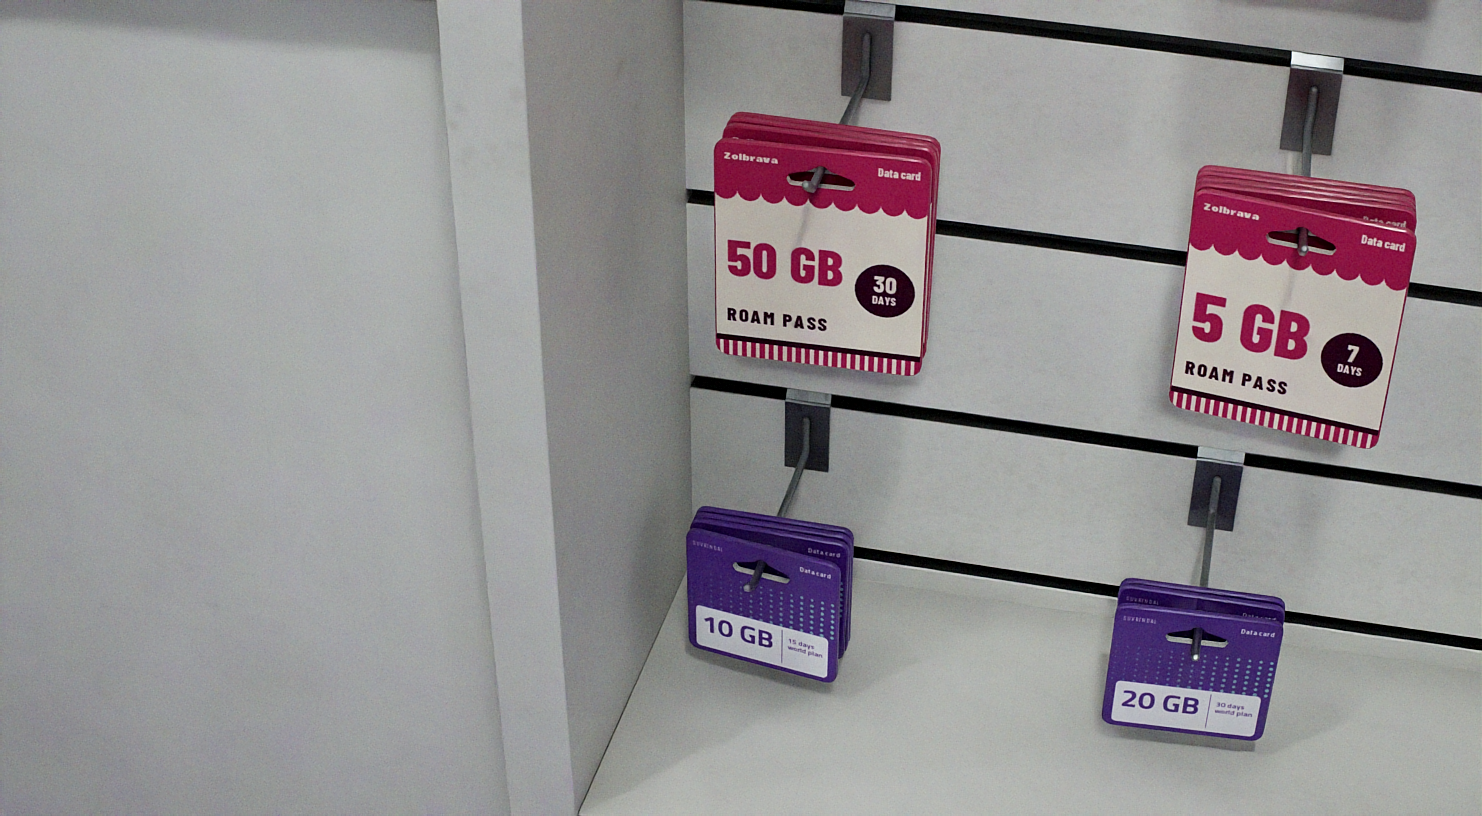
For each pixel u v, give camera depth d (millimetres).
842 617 1098
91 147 915
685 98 1053
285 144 890
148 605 1071
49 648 1110
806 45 1021
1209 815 1039
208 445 997
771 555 1067
